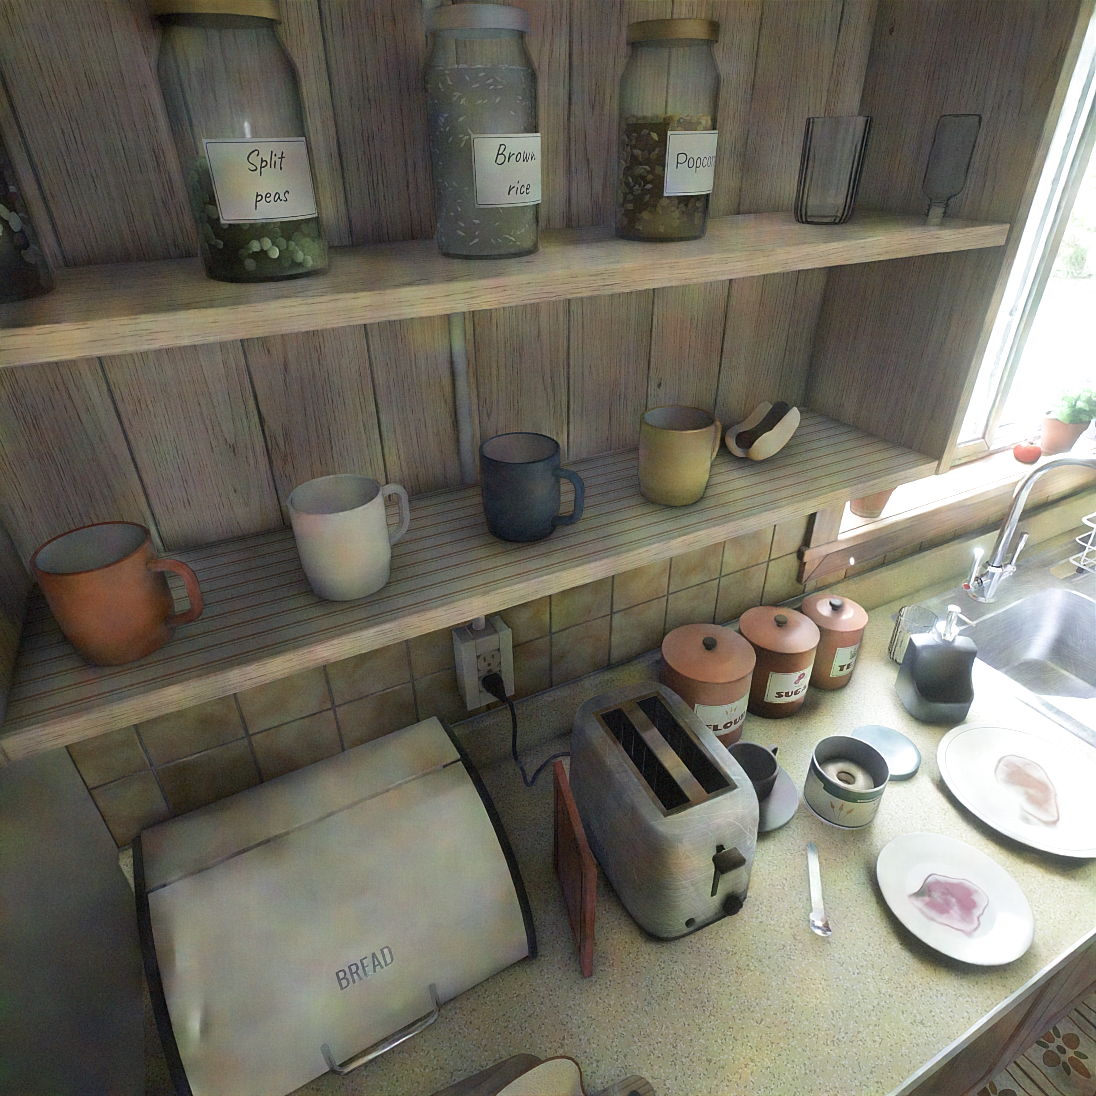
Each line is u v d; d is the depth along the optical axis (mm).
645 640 1175
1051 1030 1583
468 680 968
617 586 1084
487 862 806
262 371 686
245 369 678
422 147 662
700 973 827
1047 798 1027
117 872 891
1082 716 1390
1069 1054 1542
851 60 836
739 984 816
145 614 558
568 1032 774
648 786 827
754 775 1049
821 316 1002
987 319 802
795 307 974
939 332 853
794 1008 793
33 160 540
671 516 773
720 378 969
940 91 783
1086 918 878
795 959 839
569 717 1139
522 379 825
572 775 977
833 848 968
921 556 1450
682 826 780
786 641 1120
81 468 651
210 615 624
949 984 813
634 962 839
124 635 552
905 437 931
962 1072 1166
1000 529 1394
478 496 821
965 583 1419
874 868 941
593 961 840
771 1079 734
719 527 755
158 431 667
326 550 606
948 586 1512
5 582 605
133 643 560
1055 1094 1479
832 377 1012
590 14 678
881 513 1346
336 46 596
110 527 583
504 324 783
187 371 655
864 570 1398
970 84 754
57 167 548
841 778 1031
